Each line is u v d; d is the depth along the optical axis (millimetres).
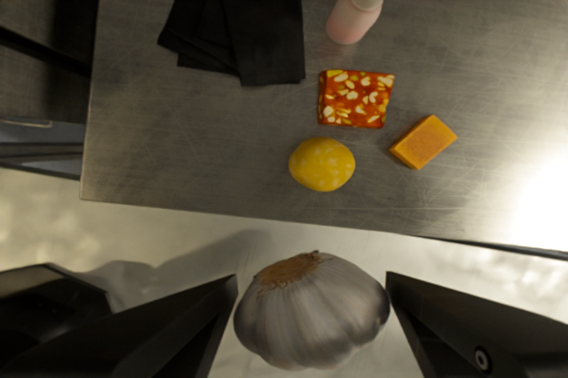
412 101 406
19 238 472
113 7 369
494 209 434
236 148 400
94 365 67
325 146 359
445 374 101
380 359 538
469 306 94
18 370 67
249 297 124
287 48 373
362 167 414
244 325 121
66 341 77
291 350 115
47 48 345
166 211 480
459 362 104
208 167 401
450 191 426
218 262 497
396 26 392
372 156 413
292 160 370
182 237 488
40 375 66
